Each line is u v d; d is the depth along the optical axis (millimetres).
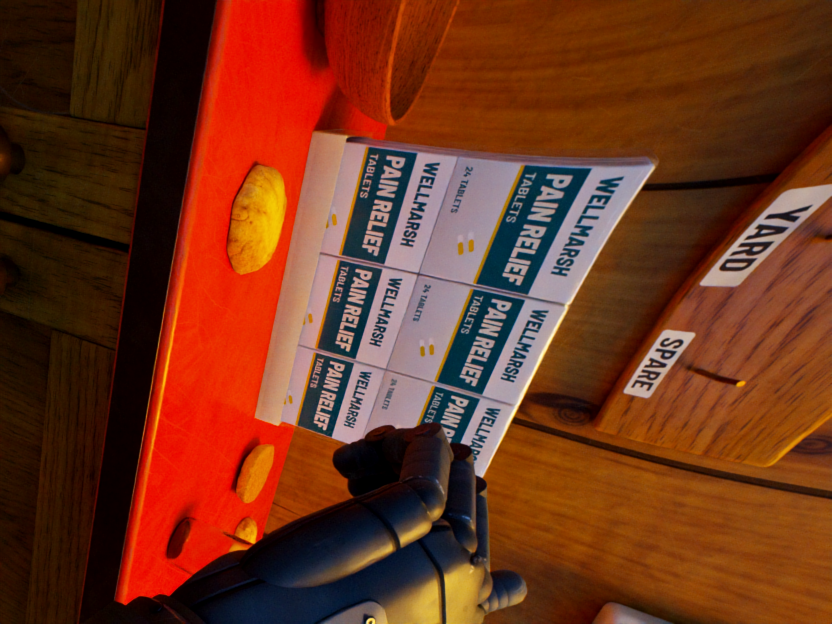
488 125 477
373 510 153
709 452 460
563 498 529
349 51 283
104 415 357
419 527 152
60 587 427
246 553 160
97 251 324
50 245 339
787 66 420
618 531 516
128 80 287
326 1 291
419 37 342
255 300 382
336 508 158
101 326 338
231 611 149
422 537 155
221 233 303
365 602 151
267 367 451
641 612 520
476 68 472
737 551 488
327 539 152
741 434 451
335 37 287
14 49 318
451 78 480
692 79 431
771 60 421
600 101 447
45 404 385
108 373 346
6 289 365
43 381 380
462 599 161
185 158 263
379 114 304
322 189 373
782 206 417
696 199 440
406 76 343
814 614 486
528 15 454
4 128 330
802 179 413
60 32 302
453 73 479
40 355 374
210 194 278
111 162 304
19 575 454
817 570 476
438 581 154
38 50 311
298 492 656
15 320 376
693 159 437
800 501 466
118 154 300
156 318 295
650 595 521
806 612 487
